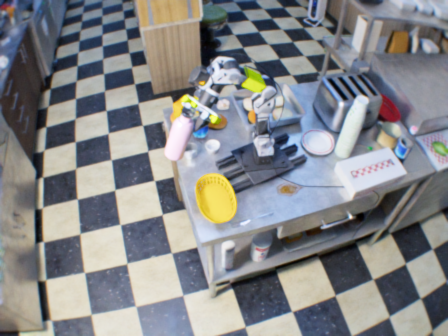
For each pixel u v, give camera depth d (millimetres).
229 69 1072
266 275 2152
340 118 1571
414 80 1726
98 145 2792
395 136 1620
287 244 1936
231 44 3692
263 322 1966
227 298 2060
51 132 2891
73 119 2984
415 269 2134
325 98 1615
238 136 1635
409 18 1678
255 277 2144
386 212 2099
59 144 2802
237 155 1519
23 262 1827
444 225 2338
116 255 2217
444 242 2247
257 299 2056
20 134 2337
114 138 2837
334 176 1502
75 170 2635
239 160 1503
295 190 1456
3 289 1428
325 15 4204
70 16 4337
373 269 2156
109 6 4429
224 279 1813
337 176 1502
